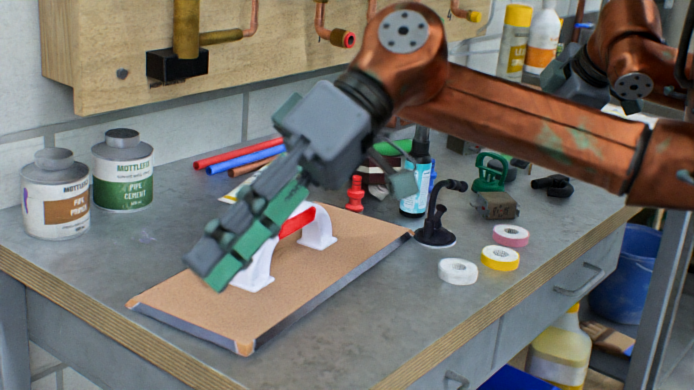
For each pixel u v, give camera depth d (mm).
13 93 1112
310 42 1366
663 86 1024
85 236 1092
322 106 723
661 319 2040
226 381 831
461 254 1145
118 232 1113
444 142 1614
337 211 1217
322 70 1639
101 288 969
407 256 1123
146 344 903
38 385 1295
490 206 1261
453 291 1041
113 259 1039
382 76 743
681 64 900
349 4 1420
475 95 806
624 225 1527
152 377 1005
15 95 1116
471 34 1795
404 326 951
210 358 856
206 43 1123
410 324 956
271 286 985
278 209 782
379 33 756
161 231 1127
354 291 1018
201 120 1411
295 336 910
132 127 1295
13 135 1133
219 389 842
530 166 1472
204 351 867
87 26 1015
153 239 1102
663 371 2350
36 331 1157
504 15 2193
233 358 860
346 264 1055
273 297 960
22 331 1162
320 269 1037
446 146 1583
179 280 982
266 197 705
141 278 1000
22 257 1026
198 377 859
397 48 747
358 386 833
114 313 928
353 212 1219
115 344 1039
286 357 870
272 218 780
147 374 1011
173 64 1092
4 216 1127
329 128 716
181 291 957
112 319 933
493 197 1279
